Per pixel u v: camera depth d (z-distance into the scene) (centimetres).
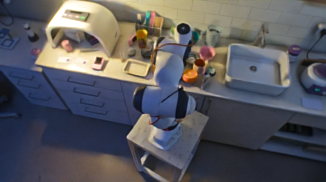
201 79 161.8
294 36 170.1
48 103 235.3
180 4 166.9
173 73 86.9
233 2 157.2
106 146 227.7
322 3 132.9
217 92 156.4
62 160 219.8
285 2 149.8
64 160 219.9
